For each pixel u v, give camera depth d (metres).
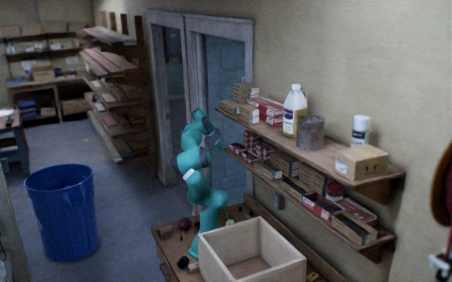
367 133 1.676
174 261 2.398
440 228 1.536
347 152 1.616
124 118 5.488
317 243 2.325
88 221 3.845
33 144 6.982
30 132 7.609
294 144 1.965
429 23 1.425
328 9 1.897
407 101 1.580
